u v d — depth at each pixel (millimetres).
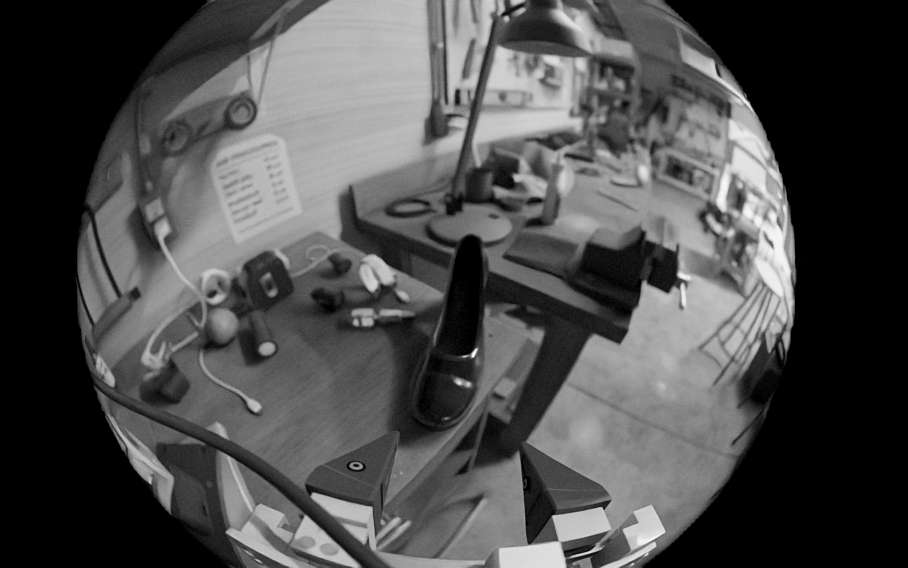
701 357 1183
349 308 424
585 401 1132
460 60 738
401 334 379
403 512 524
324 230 666
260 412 270
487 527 734
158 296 374
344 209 689
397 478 225
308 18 373
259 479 206
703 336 1306
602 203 747
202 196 400
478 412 461
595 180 934
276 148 485
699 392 1005
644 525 50
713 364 1115
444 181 897
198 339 363
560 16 241
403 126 721
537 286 450
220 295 447
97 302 225
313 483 76
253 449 234
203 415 255
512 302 1424
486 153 1036
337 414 282
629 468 817
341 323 398
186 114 291
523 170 819
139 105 181
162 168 308
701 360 1167
